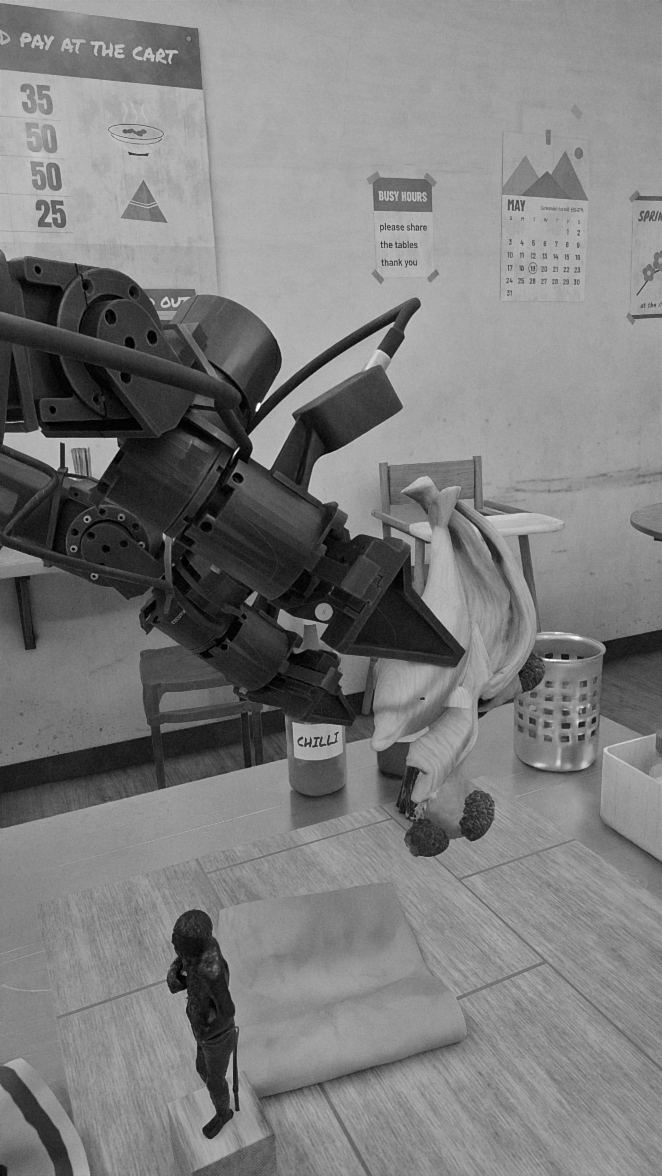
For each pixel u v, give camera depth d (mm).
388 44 2413
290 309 2469
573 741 849
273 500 397
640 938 605
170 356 350
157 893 684
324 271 2486
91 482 609
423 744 445
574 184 2770
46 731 2450
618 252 2908
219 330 401
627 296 2967
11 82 2035
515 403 2872
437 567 493
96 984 582
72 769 2502
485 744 937
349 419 402
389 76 2435
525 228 2730
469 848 730
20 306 298
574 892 662
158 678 1992
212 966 383
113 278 329
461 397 2778
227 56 2241
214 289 2348
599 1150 442
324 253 2474
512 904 650
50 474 559
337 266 2499
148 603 623
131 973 592
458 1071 496
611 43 2713
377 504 2737
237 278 2384
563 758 854
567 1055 505
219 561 405
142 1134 464
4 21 2002
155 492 380
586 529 3130
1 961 612
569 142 2726
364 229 2508
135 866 727
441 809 445
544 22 2599
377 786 851
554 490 3027
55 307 310
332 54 2354
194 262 2309
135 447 371
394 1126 462
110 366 208
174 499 382
